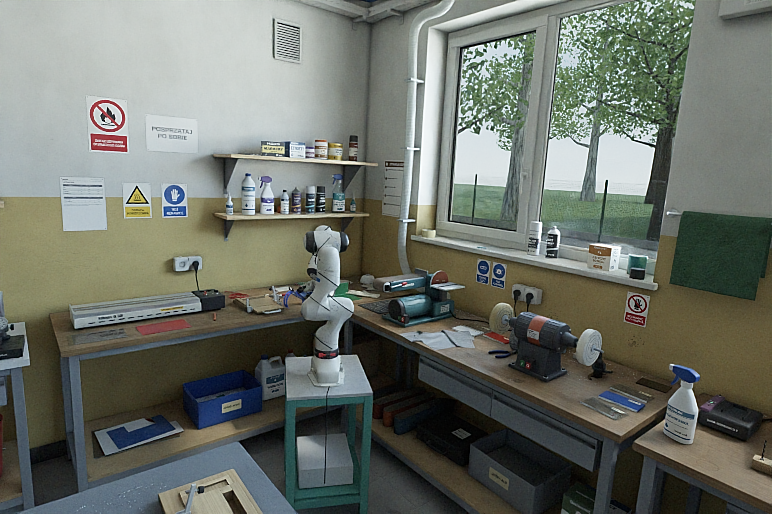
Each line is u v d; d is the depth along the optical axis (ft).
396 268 11.683
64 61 8.079
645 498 5.239
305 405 6.857
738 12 5.824
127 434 8.654
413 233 11.096
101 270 8.962
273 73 10.416
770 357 5.979
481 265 9.547
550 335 6.569
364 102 12.036
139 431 8.769
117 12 8.434
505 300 9.152
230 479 4.230
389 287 8.768
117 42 8.510
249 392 9.540
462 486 7.731
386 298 10.650
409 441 8.955
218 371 10.785
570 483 7.943
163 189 9.399
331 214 11.056
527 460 8.147
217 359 10.721
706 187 6.389
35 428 8.722
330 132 11.564
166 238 9.597
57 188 8.318
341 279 12.242
